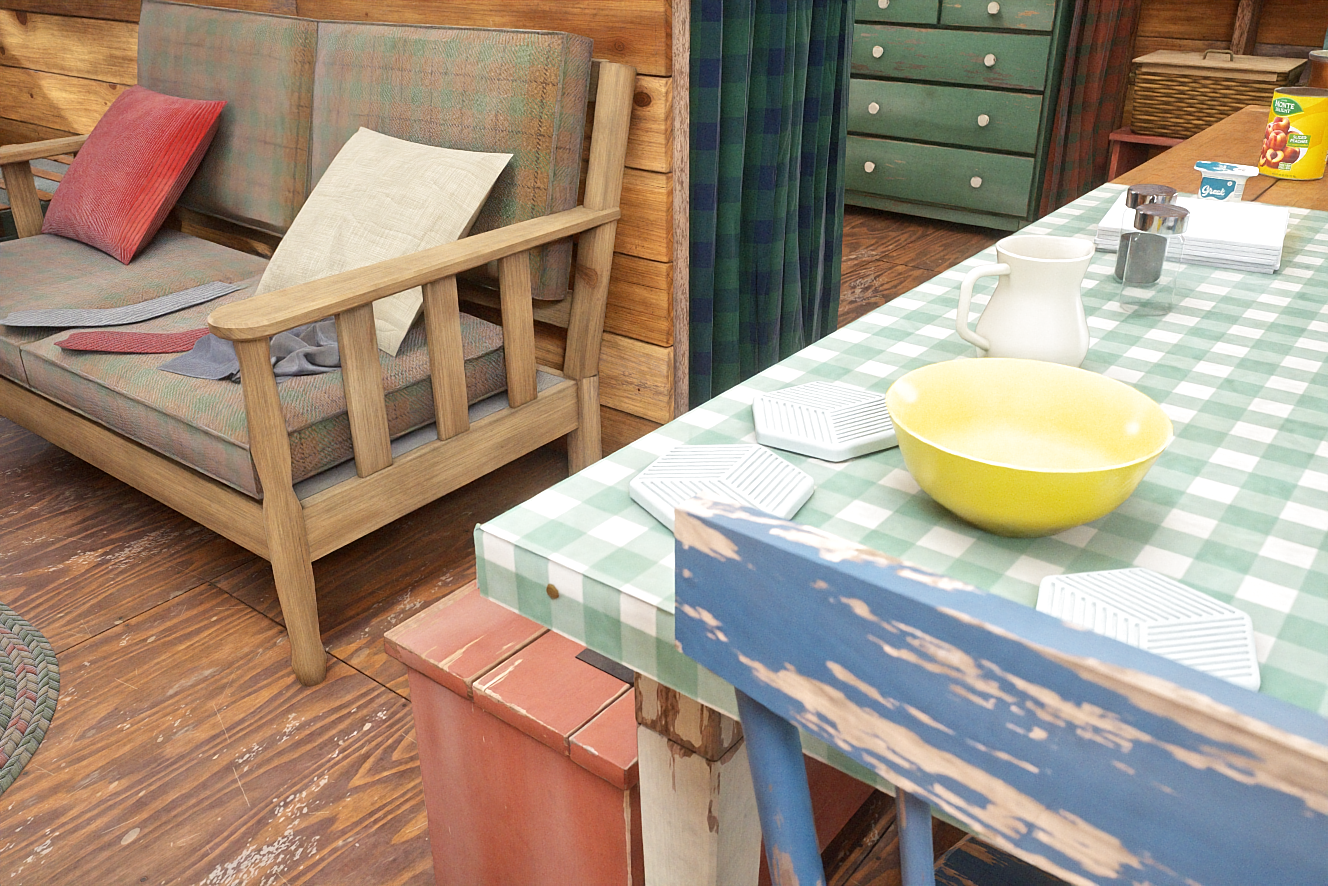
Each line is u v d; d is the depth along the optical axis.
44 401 1.942
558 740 0.920
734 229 2.145
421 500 1.768
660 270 2.031
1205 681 0.303
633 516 0.633
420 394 1.765
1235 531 0.614
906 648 0.354
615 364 2.190
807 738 0.519
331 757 1.544
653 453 0.705
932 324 0.917
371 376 1.629
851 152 4.058
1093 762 0.319
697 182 2.051
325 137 2.166
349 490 1.645
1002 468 0.552
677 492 0.634
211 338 1.766
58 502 2.210
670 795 0.740
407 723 1.607
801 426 0.712
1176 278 1.025
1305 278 1.023
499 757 0.999
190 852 1.390
